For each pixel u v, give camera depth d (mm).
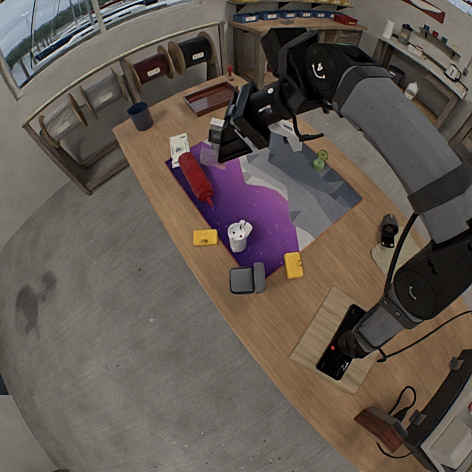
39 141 991
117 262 1497
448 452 137
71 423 953
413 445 268
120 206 1680
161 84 1730
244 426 1083
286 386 443
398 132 139
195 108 787
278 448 1009
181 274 1470
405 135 135
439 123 1784
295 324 500
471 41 690
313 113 2113
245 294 500
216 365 1245
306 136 320
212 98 812
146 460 920
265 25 1424
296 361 458
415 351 453
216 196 633
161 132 747
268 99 270
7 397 775
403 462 293
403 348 456
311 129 748
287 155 694
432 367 426
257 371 1231
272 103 268
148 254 1523
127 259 1507
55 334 1253
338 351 449
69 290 1400
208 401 1150
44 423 866
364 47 2267
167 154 702
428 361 436
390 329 243
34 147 1257
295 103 254
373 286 531
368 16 1763
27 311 1297
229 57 1894
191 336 1314
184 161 619
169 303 1394
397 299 209
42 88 945
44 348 1192
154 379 1193
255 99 281
